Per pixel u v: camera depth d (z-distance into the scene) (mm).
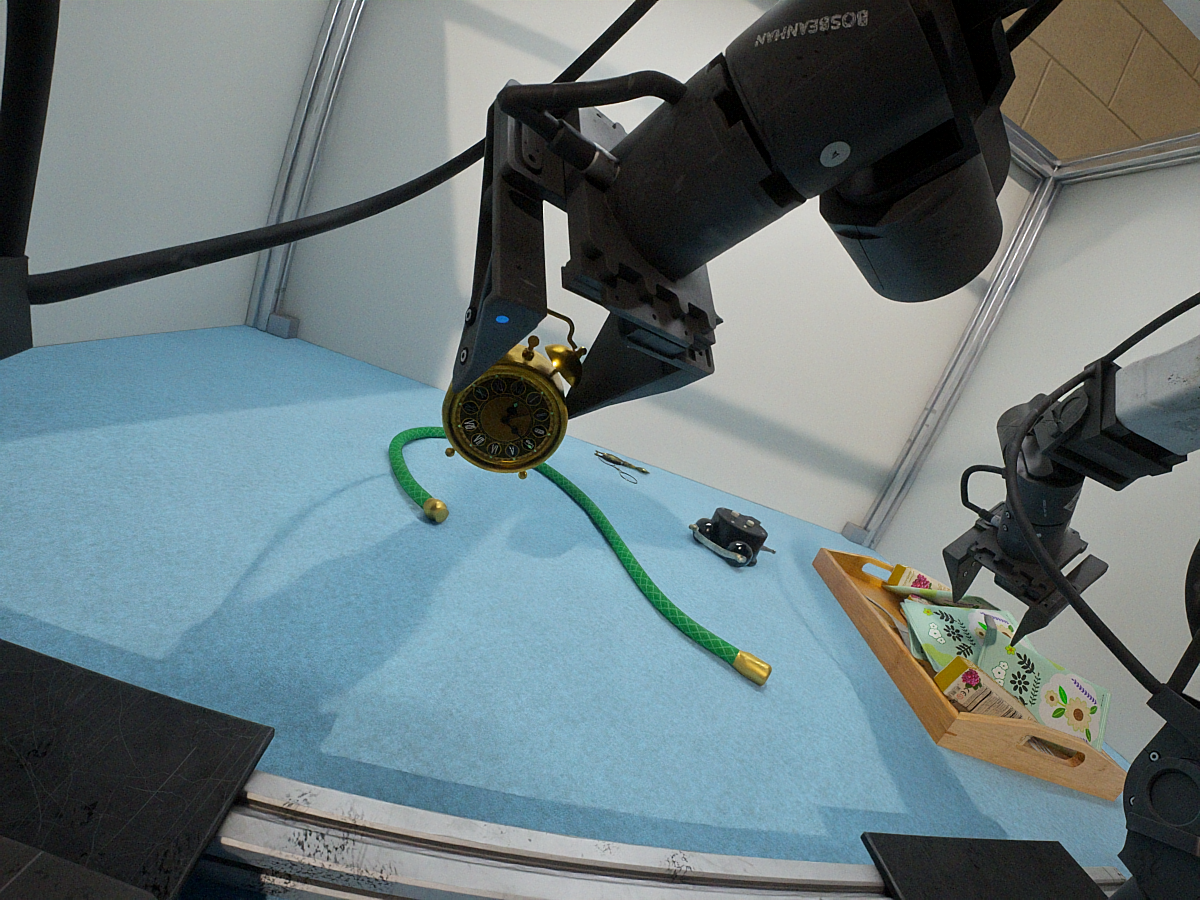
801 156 134
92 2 350
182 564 278
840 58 113
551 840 192
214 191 607
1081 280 805
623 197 163
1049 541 408
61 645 196
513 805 230
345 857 154
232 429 456
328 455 492
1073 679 477
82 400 383
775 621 548
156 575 261
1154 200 702
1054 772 425
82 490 290
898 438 1066
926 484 1024
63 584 224
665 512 762
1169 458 308
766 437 1027
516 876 172
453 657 308
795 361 981
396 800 208
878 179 155
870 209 161
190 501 333
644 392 239
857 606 639
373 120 758
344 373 771
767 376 984
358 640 288
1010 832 338
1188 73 904
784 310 945
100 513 281
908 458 1048
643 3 194
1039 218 911
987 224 161
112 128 421
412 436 610
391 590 343
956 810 344
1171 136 661
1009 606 765
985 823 340
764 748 340
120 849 121
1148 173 720
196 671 221
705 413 994
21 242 86
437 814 183
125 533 277
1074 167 830
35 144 83
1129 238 733
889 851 241
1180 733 190
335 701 242
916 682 482
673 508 798
